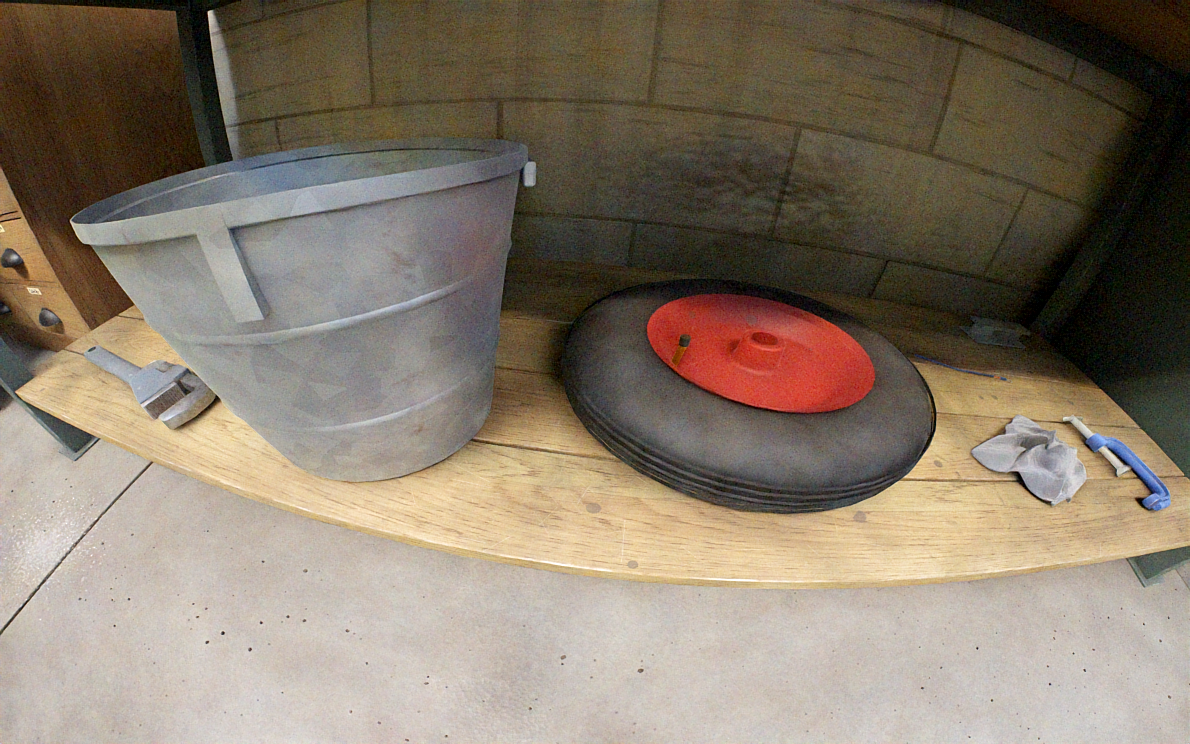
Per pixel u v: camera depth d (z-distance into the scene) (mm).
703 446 289
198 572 338
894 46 466
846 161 620
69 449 421
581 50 557
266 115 658
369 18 526
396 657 309
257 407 224
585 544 288
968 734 215
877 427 298
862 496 280
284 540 402
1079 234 588
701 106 601
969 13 388
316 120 664
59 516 334
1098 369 532
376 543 421
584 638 348
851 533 295
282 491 297
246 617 309
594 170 703
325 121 666
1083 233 584
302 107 647
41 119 319
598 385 346
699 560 278
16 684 148
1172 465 326
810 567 270
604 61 567
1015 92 455
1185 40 190
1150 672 201
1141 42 248
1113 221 467
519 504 316
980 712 232
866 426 298
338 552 402
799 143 615
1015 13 310
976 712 233
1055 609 316
